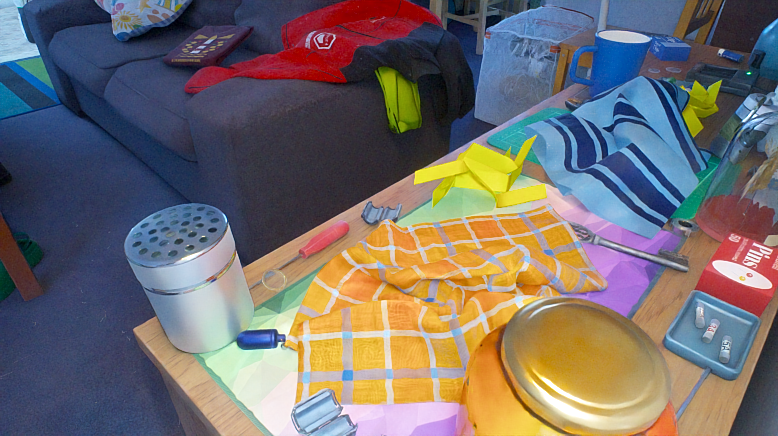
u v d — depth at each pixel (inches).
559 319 8.06
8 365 47.96
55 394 45.33
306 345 14.05
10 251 51.82
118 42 79.89
